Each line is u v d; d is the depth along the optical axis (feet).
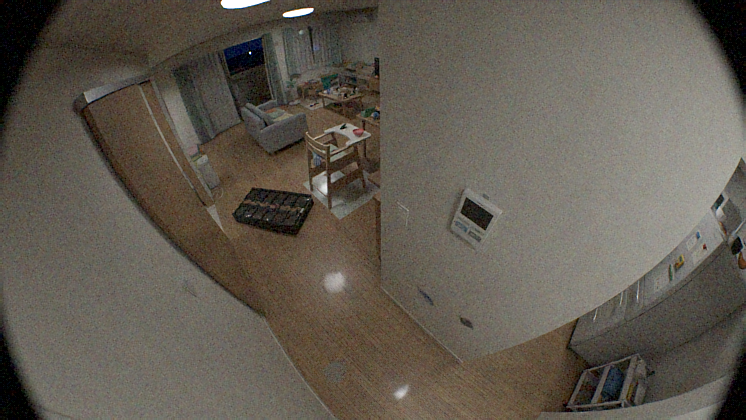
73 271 0.515
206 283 3.416
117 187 1.538
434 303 4.294
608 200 1.026
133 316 1.079
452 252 2.948
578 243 1.397
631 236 0.929
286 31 12.350
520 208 1.765
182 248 3.009
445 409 4.283
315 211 8.628
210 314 2.802
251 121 10.528
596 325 3.846
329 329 5.801
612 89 0.645
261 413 1.989
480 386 4.573
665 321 1.651
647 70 0.354
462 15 1.093
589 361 4.072
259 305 5.866
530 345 5.088
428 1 1.168
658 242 0.710
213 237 5.366
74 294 0.458
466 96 1.570
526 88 1.146
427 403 4.437
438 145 2.136
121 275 1.158
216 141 13.684
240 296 4.787
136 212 1.914
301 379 4.648
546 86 1.020
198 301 2.665
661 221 0.656
